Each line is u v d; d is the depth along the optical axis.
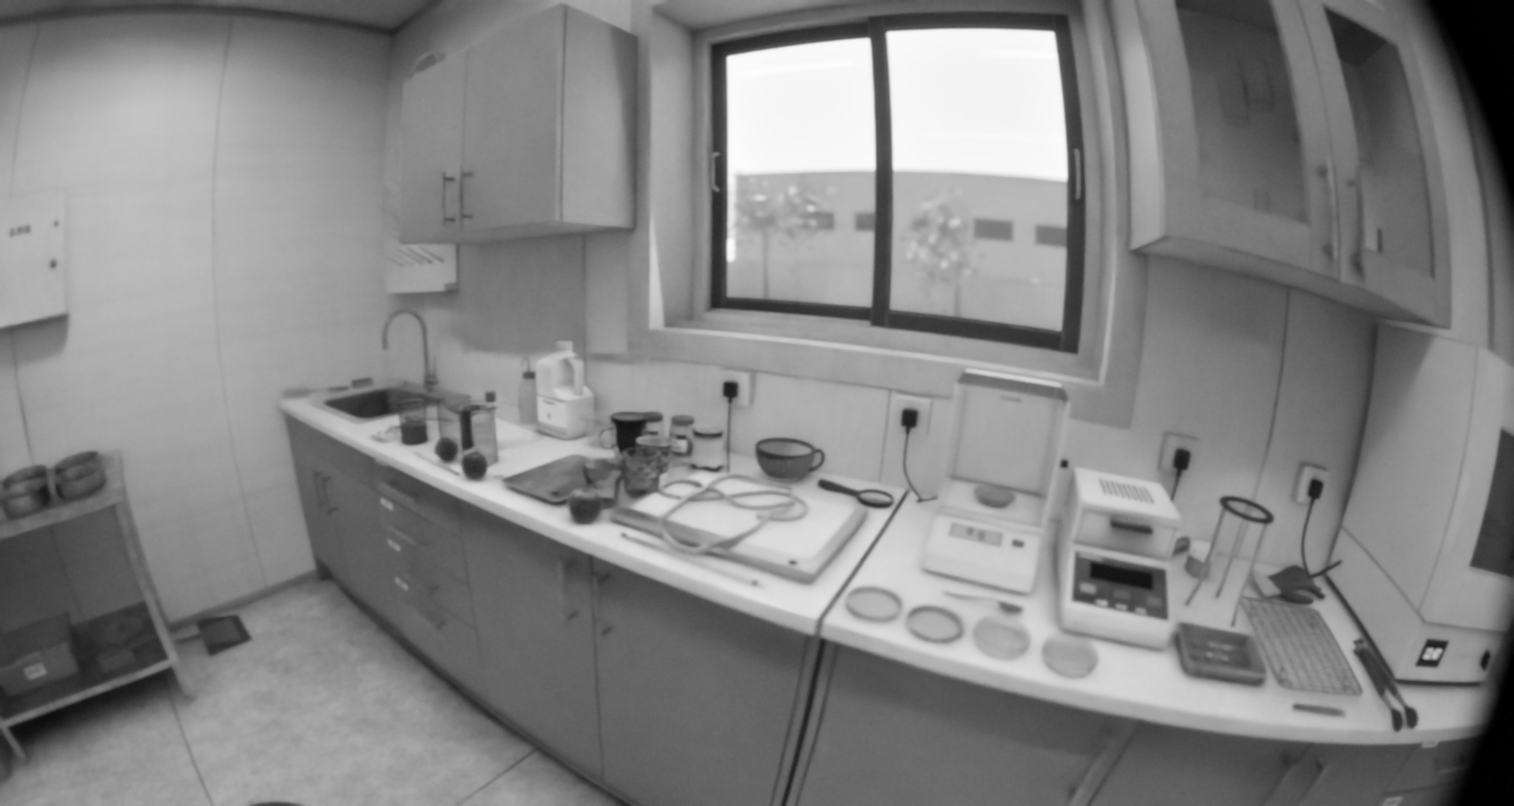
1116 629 0.591
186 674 1.531
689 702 0.998
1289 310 0.580
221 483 1.950
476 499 1.203
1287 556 0.631
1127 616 0.586
